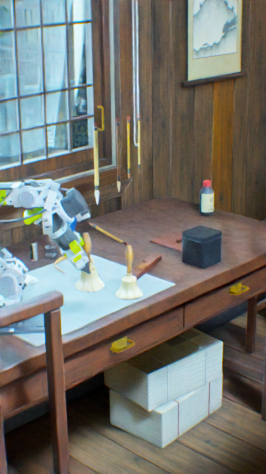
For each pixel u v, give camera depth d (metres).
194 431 3.087
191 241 2.606
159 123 3.305
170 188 3.453
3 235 2.851
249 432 3.072
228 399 3.312
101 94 3.099
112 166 3.180
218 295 2.635
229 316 4.001
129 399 3.011
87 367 2.256
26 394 2.108
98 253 2.749
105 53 3.039
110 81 3.092
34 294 2.422
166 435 2.977
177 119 3.380
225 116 3.608
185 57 3.327
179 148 3.432
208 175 3.619
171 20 3.215
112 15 2.997
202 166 3.573
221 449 2.969
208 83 3.472
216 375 3.138
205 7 3.311
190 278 2.530
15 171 2.880
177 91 3.340
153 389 2.914
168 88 3.295
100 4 2.979
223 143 3.642
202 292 2.516
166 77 3.271
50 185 2.120
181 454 2.944
